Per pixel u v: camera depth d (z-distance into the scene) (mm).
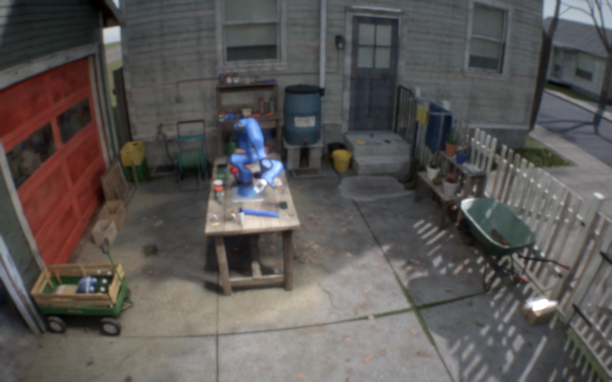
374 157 5621
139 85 5032
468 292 3154
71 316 2718
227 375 2391
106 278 2836
